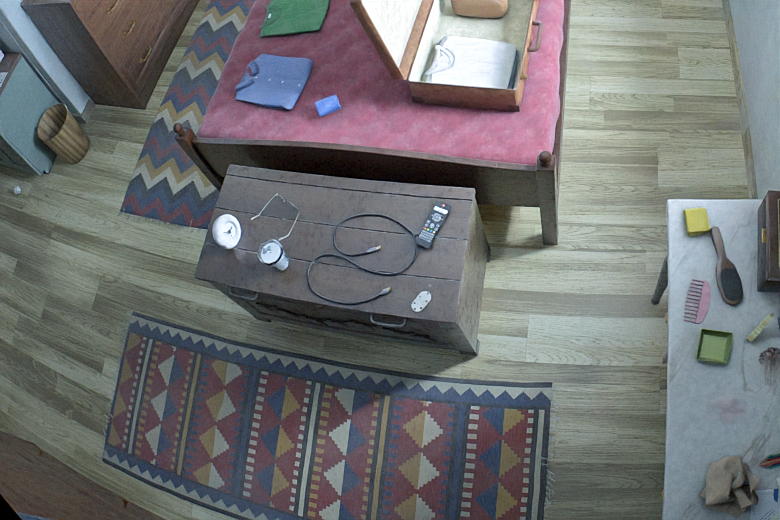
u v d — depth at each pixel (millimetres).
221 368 2031
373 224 1924
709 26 3115
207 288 2269
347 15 2529
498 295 2273
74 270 2265
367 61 2364
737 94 2821
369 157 2014
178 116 2868
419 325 1854
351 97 2257
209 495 1660
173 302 2213
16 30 2277
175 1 3179
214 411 1906
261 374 2031
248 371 2034
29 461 1275
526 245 2408
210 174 2252
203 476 1711
